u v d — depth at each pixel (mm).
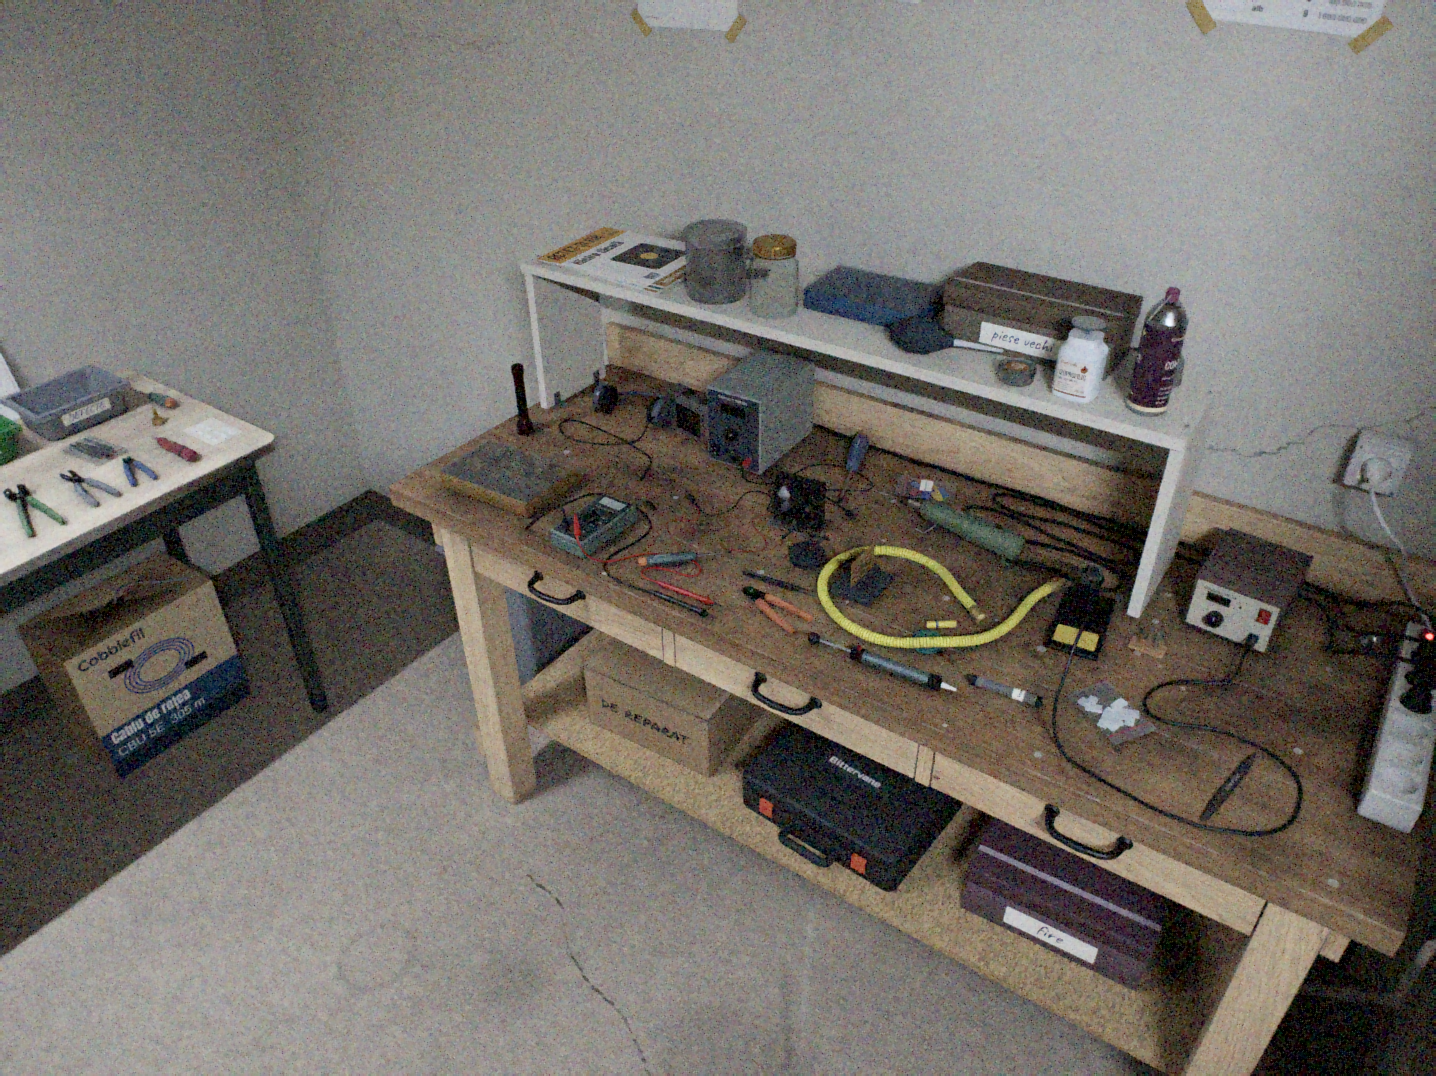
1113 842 1324
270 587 2925
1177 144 1420
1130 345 1541
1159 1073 1761
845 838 1838
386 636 2744
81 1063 1788
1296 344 1453
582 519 1680
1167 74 1385
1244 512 1582
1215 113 1374
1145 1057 1587
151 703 2339
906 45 1572
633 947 1979
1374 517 1501
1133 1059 1782
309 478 2948
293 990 1907
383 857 2156
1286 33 1284
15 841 2190
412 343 2668
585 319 2074
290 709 2520
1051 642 1455
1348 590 1544
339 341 2861
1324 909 1119
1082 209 1537
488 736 2183
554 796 2289
